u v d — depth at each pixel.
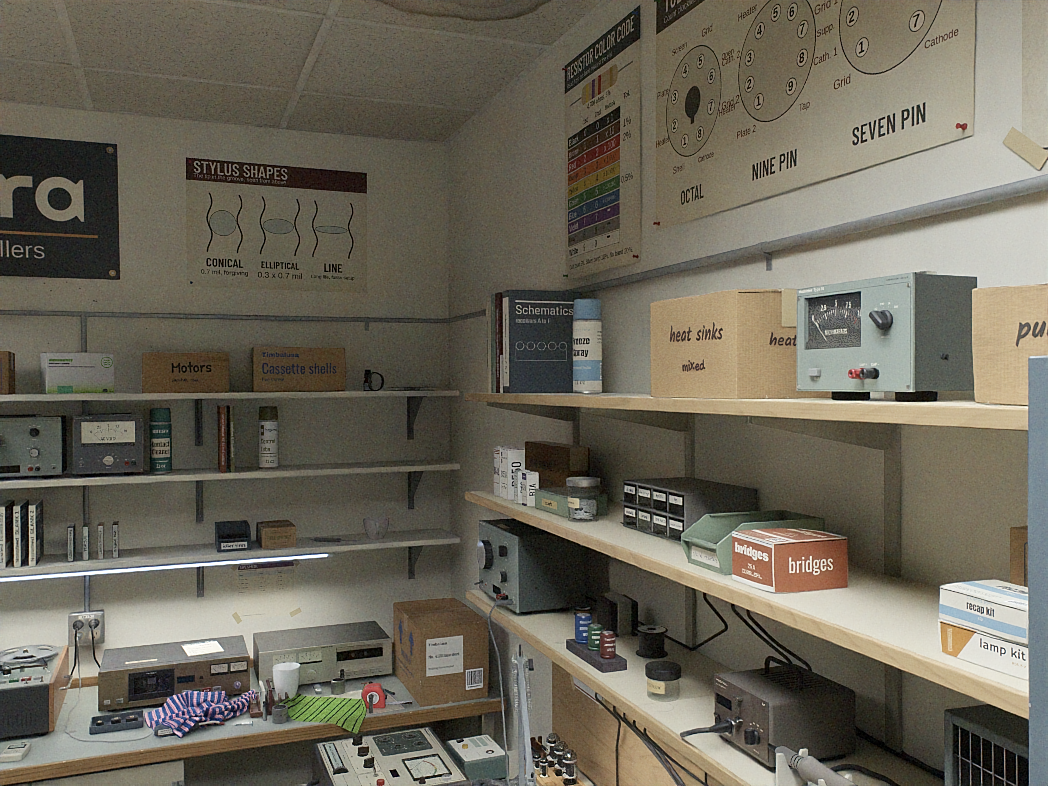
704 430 1.830
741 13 1.690
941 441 1.271
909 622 1.090
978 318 0.948
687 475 1.873
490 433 3.055
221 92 2.865
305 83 2.783
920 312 1.072
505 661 2.943
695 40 1.840
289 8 2.232
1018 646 0.886
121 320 3.090
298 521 3.305
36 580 3.012
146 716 2.710
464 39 2.433
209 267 3.183
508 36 2.412
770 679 1.379
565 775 2.187
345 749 2.221
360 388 3.378
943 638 0.965
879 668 1.388
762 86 1.633
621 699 1.587
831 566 1.262
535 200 2.656
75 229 3.031
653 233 2.013
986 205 1.198
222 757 3.225
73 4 2.211
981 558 1.212
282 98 2.927
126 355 3.097
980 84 1.206
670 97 1.933
